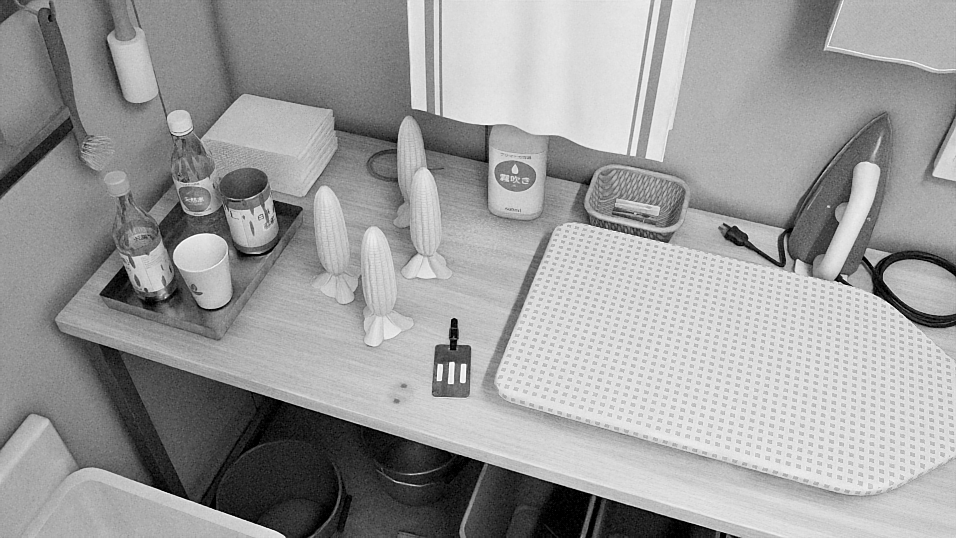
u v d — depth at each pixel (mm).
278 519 1919
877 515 1018
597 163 1426
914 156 1223
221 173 1447
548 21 970
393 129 1523
